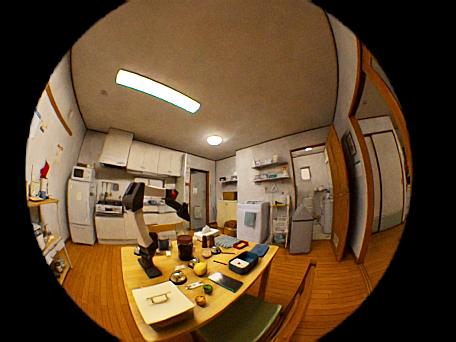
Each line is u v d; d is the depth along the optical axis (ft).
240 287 0.988
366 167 1.779
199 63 2.626
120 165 5.339
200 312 0.554
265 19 0.841
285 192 7.017
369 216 1.365
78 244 1.955
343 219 2.690
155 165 7.616
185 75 3.075
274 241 6.408
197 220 11.355
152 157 7.497
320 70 1.874
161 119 5.606
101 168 5.236
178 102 4.188
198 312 0.551
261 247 2.109
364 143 1.817
